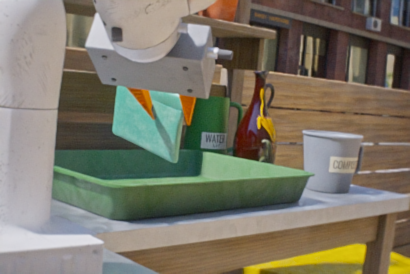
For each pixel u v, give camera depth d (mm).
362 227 1408
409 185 3013
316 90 2398
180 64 651
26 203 477
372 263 1466
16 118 465
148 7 554
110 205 937
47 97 482
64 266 461
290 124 2313
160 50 619
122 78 709
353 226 1381
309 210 1188
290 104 2300
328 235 1317
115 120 899
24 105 467
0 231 466
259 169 1361
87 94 1518
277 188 1187
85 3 1287
